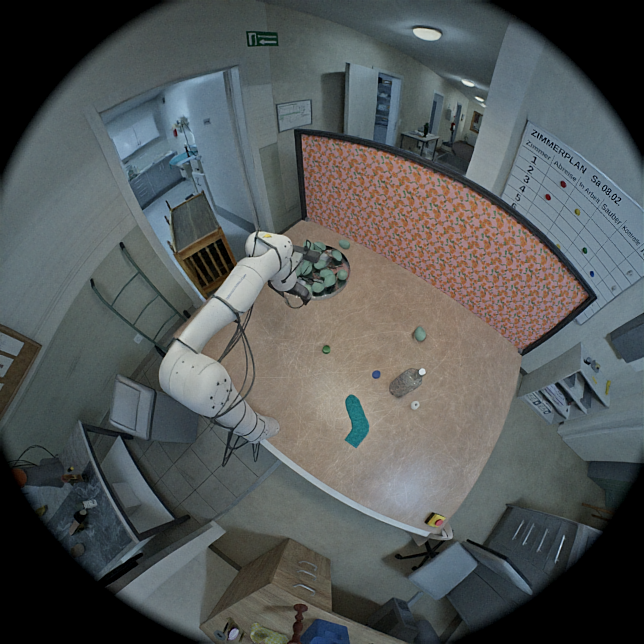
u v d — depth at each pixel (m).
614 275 0.371
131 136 1.833
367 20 0.491
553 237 0.712
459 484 0.681
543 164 0.480
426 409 0.903
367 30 0.684
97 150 0.401
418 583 0.425
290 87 1.113
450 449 0.790
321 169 1.112
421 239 1.070
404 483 0.729
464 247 0.915
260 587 0.348
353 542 0.971
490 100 0.351
